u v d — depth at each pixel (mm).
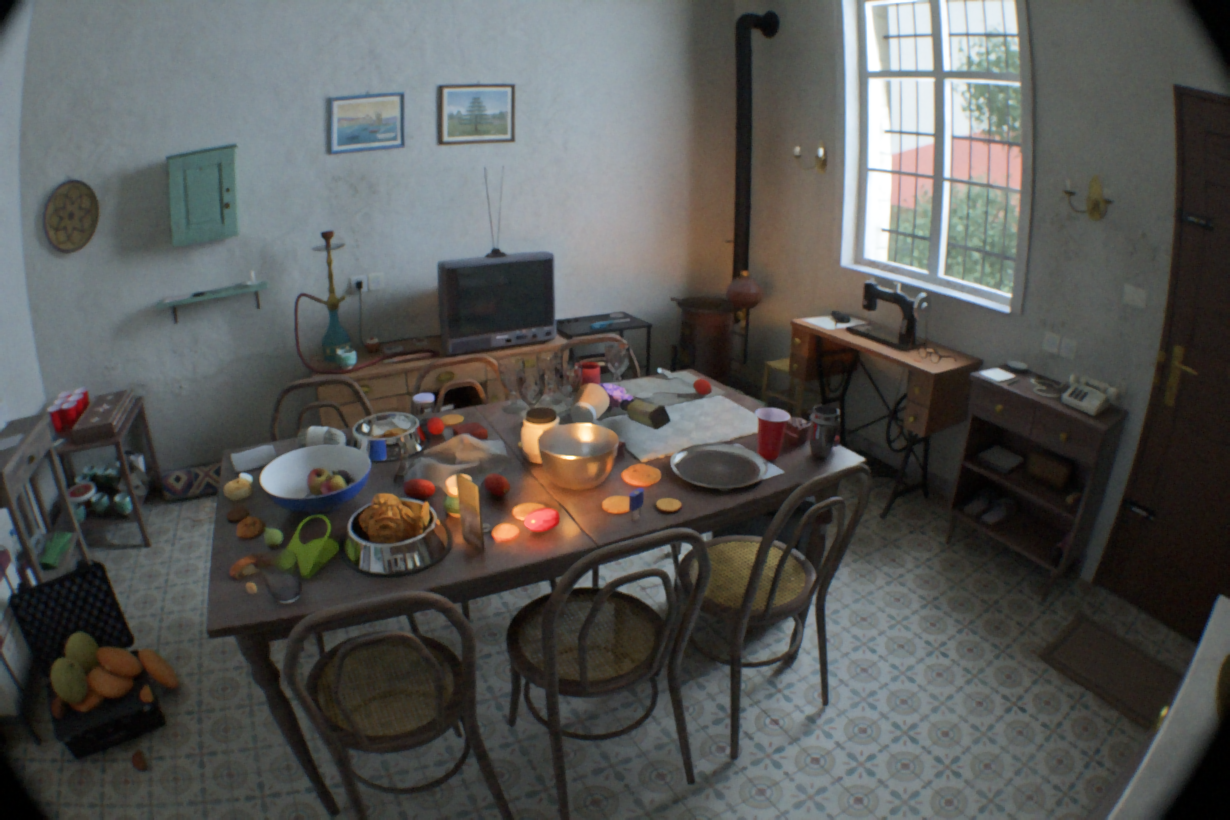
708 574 1298
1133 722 1340
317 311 3139
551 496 1563
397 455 1738
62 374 2480
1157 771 437
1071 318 2153
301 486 1513
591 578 2484
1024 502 2452
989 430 2507
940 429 2583
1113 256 1900
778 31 3378
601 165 3624
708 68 3726
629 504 1422
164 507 2781
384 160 3060
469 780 1530
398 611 1259
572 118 3451
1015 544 2216
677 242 4016
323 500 1344
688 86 3706
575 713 1805
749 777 1537
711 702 1838
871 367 3308
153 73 2291
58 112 2055
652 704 1506
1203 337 1551
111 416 2297
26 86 1876
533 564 1301
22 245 2160
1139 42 1469
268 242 2904
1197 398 1604
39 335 2350
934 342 2860
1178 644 1593
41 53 1858
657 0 3422
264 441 3189
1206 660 574
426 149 3143
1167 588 1733
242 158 2698
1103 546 2071
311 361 3056
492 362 2262
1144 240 1742
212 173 2514
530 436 1693
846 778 1485
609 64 3437
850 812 1364
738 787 1506
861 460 1722
